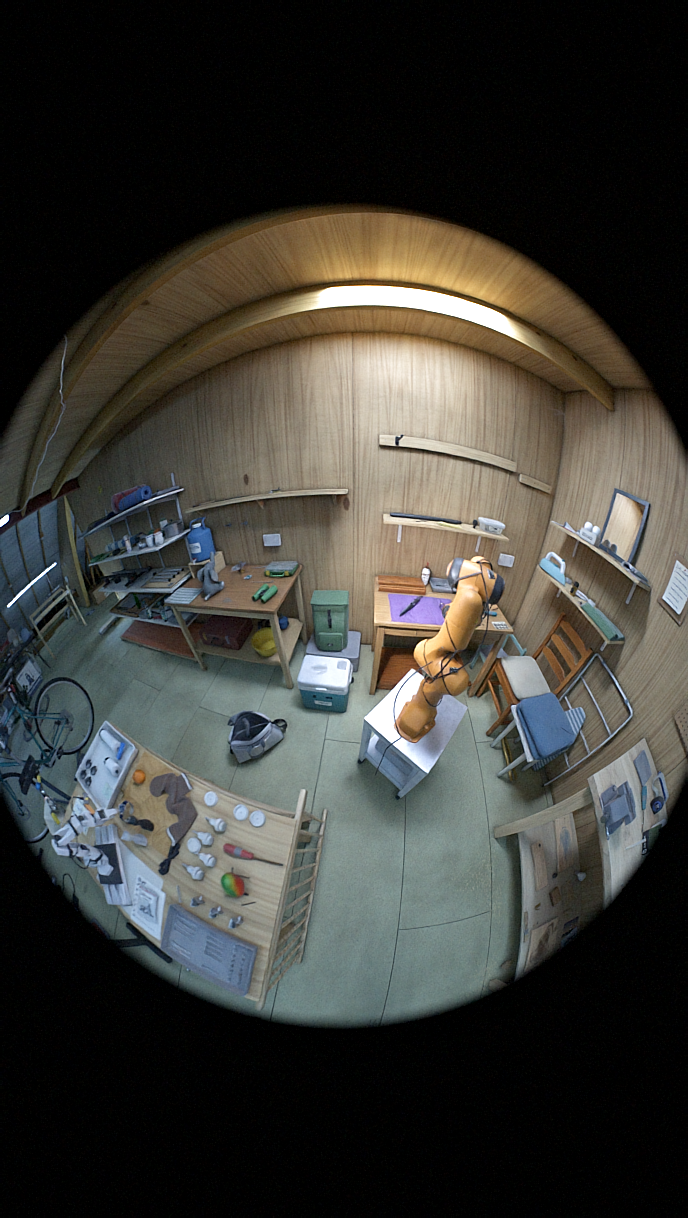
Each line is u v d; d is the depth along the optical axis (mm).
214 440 1249
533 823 510
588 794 288
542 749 716
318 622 1751
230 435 1231
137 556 1960
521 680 1150
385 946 337
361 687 1804
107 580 1787
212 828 445
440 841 824
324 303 393
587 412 422
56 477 749
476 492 1257
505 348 489
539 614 1396
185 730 1389
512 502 1216
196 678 1827
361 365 896
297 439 1245
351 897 616
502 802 908
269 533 1680
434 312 356
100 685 1538
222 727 1465
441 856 747
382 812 1027
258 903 278
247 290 266
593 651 761
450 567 670
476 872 599
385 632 1367
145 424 1078
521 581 1546
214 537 1747
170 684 1734
